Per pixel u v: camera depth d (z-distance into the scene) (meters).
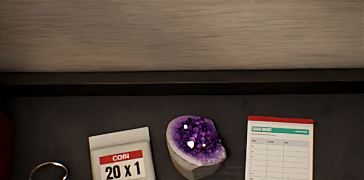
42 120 1.051
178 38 0.888
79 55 0.951
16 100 1.066
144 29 0.861
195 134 0.981
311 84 0.992
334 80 0.979
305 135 1.007
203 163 0.931
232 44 0.905
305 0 0.776
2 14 0.822
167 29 0.860
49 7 0.802
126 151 1.005
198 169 0.947
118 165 0.998
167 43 0.905
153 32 0.870
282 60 0.960
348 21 0.830
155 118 1.040
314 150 1.004
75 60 0.970
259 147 1.005
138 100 1.052
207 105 1.042
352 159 0.996
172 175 1.005
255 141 1.009
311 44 0.902
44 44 0.913
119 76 1.004
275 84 0.994
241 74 0.992
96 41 0.901
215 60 0.964
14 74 1.017
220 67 0.991
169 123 0.962
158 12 0.811
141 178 0.989
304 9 0.799
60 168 1.021
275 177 0.987
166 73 1.001
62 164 1.023
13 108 1.062
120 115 1.045
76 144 1.033
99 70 1.009
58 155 1.029
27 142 1.040
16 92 1.045
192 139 0.974
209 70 1.004
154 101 1.050
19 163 1.028
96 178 0.994
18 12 0.816
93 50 0.932
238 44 0.905
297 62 0.967
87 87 1.017
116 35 0.881
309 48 0.916
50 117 1.052
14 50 0.936
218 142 0.972
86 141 1.034
